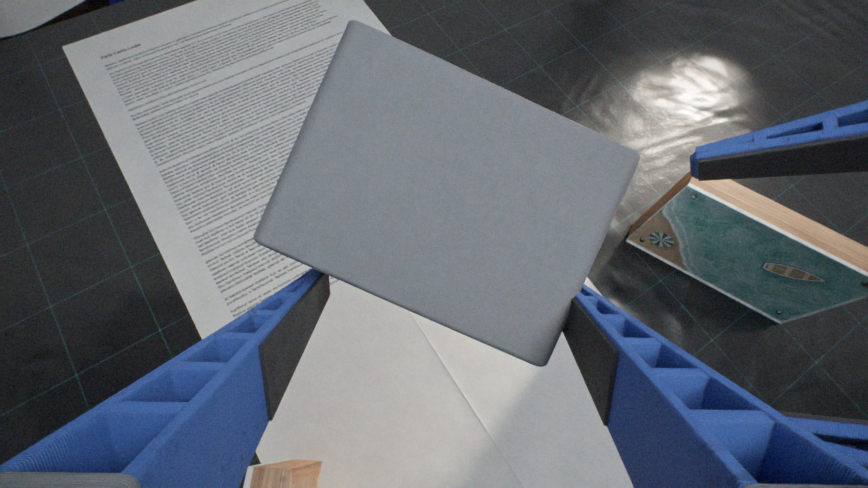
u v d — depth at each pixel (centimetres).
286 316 11.1
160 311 36.9
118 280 37.7
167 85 45.7
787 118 49.8
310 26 50.2
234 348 9.8
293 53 48.5
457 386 36.2
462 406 35.6
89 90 44.8
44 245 38.4
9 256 37.8
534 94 48.6
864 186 46.9
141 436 7.2
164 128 43.7
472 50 50.5
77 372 34.7
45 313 36.2
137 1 49.9
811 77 52.5
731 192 33.3
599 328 10.5
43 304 36.5
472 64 49.7
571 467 34.5
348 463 33.5
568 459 34.7
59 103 44.0
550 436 35.2
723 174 12.4
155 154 42.5
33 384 34.2
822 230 32.5
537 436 35.2
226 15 50.0
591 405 36.3
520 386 36.5
